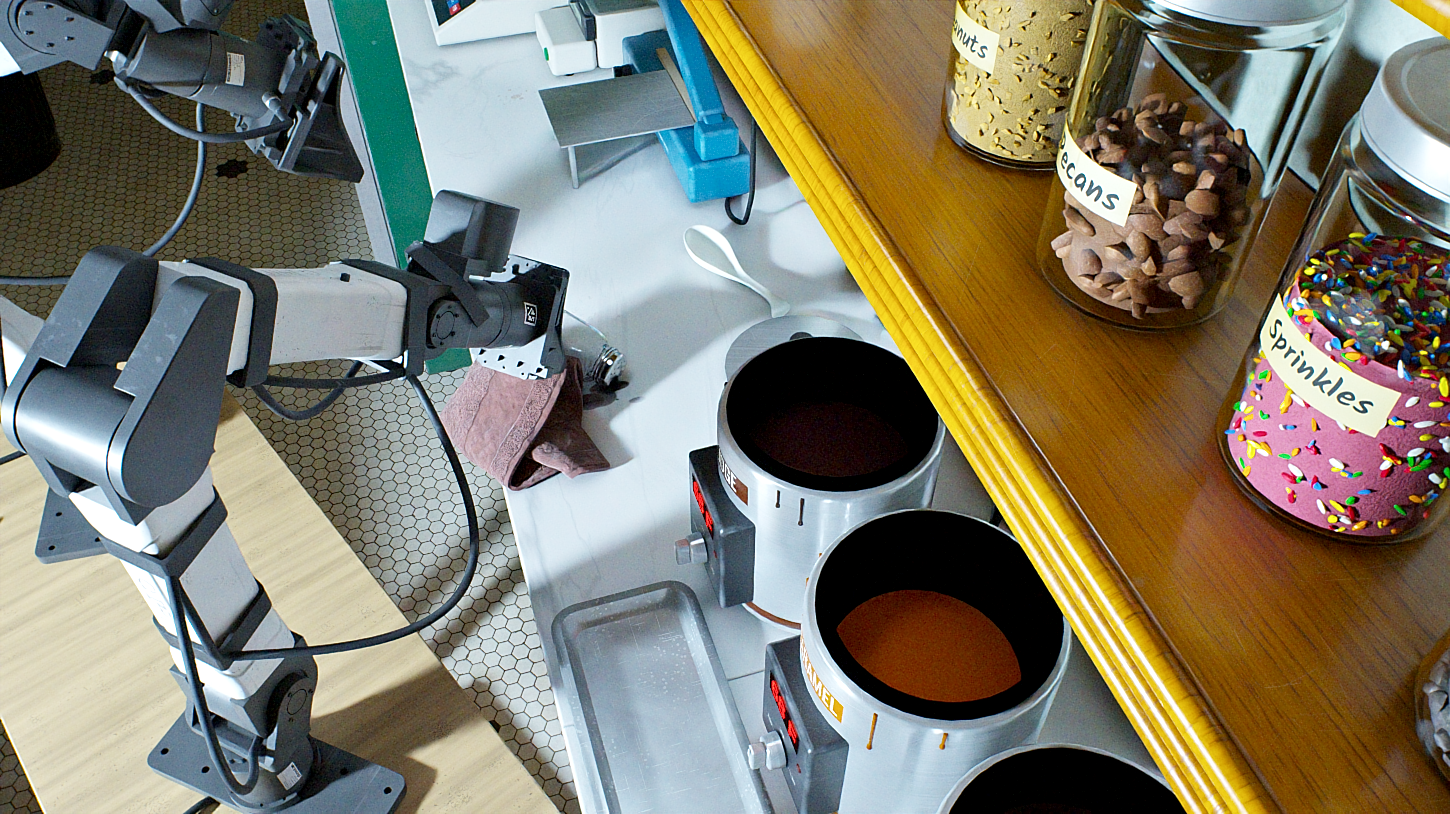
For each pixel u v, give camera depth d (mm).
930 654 812
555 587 989
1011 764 668
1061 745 681
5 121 2868
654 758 877
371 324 769
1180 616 425
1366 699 401
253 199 2938
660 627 960
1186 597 431
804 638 753
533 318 964
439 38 1622
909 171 626
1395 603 429
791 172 681
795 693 767
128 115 3219
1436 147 340
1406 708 398
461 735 909
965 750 705
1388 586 435
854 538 783
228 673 747
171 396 599
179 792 874
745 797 854
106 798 870
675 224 1351
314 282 719
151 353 596
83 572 1017
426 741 905
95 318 612
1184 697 402
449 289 831
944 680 797
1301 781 380
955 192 613
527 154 1452
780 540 862
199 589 698
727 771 870
